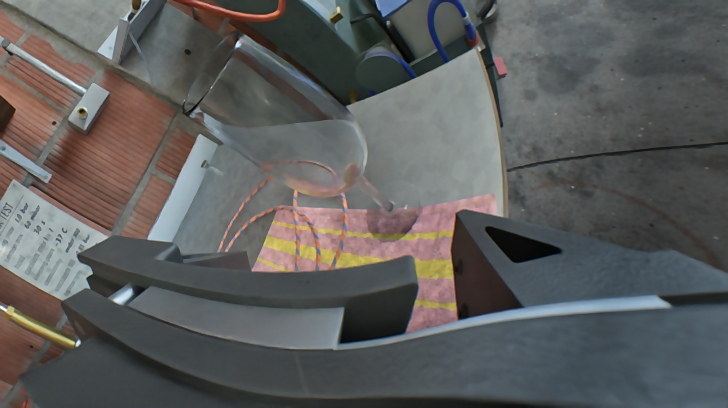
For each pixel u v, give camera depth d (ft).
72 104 1.979
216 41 2.419
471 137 0.228
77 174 1.820
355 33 1.597
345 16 1.636
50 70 1.818
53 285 1.491
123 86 2.120
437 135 0.365
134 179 1.907
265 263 0.782
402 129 0.519
